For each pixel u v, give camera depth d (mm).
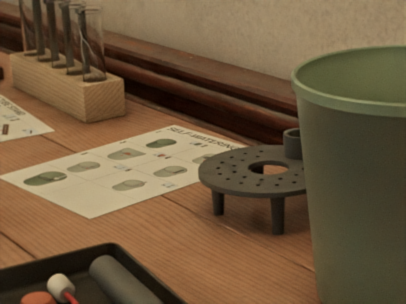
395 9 857
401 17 853
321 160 564
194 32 1127
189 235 735
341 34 921
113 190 833
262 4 1011
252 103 1016
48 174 880
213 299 634
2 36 1544
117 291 589
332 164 556
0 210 802
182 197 812
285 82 997
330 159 556
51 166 901
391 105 516
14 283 646
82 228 757
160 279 615
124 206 796
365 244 559
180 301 587
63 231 753
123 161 906
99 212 786
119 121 1034
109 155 924
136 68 1197
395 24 861
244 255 697
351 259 570
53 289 620
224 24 1075
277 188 714
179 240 727
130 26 1246
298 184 720
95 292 644
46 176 875
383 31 875
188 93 1105
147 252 709
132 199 811
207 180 737
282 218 725
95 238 738
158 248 715
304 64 613
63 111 1078
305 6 955
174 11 1153
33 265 649
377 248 555
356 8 897
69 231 753
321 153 561
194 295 640
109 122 1032
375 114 521
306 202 789
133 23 1238
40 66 1117
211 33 1099
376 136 528
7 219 782
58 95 1081
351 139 538
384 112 519
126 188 836
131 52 1193
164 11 1171
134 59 1187
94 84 1026
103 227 757
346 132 539
